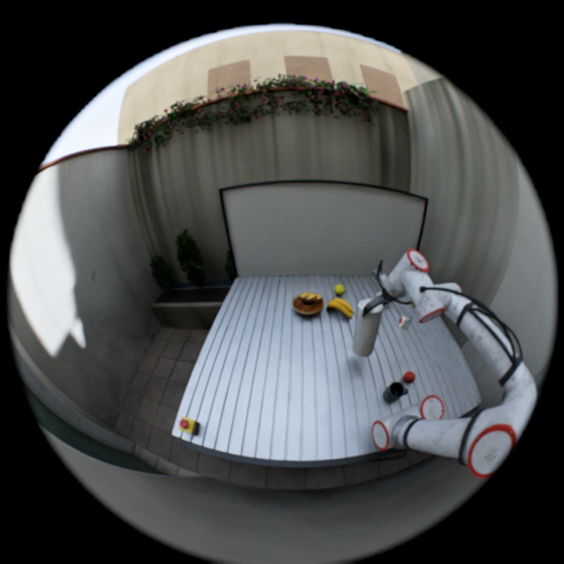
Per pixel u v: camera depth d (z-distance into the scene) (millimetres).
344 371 744
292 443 501
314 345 885
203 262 2016
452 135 366
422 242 1322
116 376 1202
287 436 535
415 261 352
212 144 1153
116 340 1320
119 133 1518
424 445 188
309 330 972
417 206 967
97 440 402
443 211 912
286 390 695
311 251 1323
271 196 1078
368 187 963
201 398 657
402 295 438
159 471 674
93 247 969
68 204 460
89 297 970
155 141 977
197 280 1900
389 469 703
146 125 751
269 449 484
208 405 632
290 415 600
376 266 1348
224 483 688
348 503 328
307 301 1000
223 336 970
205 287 2215
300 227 1210
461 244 793
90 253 940
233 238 1289
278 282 1392
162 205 1528
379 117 836
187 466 811
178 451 915
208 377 751
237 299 1246
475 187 452
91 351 922
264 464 433
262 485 757
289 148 1212
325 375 739
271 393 687
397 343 825
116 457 400
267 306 1182
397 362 741
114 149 725
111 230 1187
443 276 1071
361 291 1232
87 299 942
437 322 891
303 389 694
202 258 1981
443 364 641
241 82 1433
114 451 476
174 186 1404
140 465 562
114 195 1076
